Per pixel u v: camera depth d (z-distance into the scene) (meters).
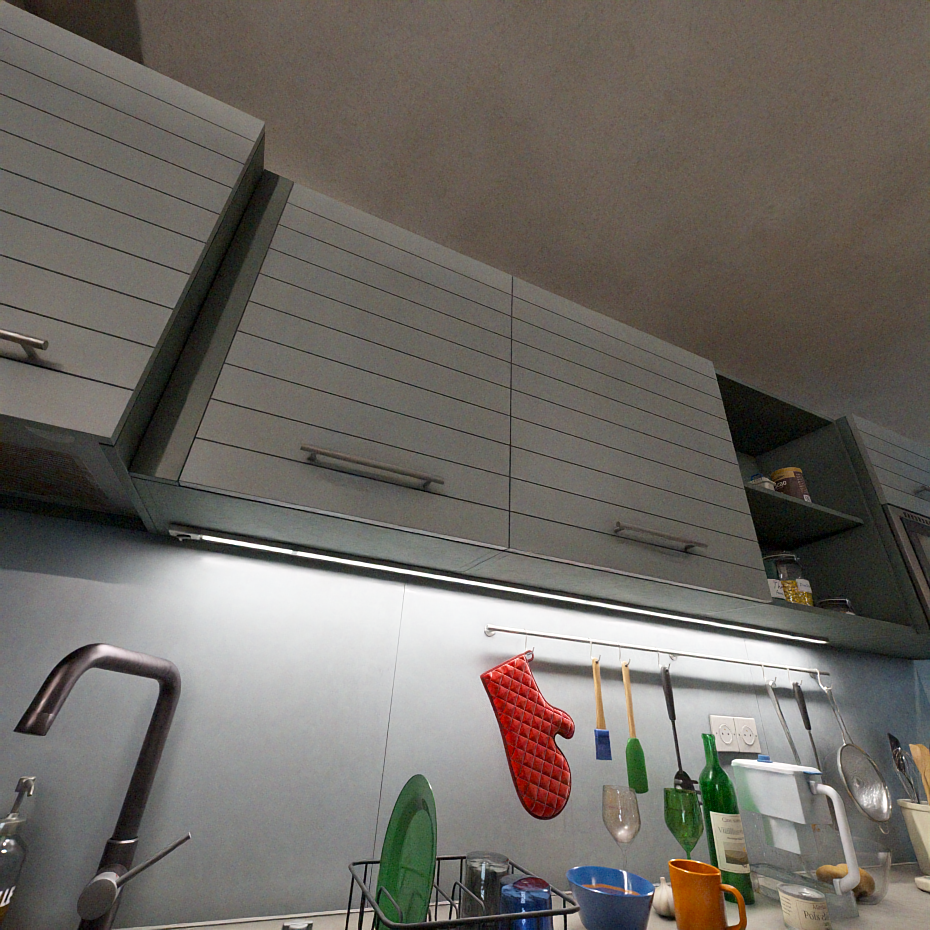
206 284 0.769
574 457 0.982
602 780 1.041
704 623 1.264
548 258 1.390
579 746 1.052
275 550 0.885
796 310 1.504
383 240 1.016
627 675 1.109
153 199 0.706
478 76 0.999
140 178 0.712
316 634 0.924
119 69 0.784
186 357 0.724
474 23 0.922
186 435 0.676
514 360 1.030
